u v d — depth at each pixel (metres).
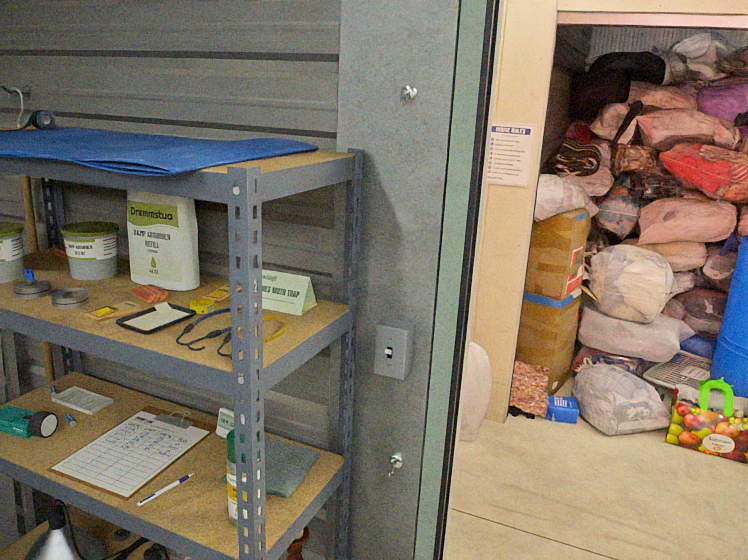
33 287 1.238
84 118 1.533
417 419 1.336
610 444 3.193
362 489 1.454
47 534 1.537
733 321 3.343
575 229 3.342
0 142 1.111
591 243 4.098
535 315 3.520
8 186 1.699
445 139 1.144
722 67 4.249
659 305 3.461
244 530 1.159
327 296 1.348
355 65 1.178
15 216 1.726
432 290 1.238
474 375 3.046
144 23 1.356
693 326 4.034
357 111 1.202
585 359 3.685
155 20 1.343
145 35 1.365
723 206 3.750
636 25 2.622
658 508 2.697
